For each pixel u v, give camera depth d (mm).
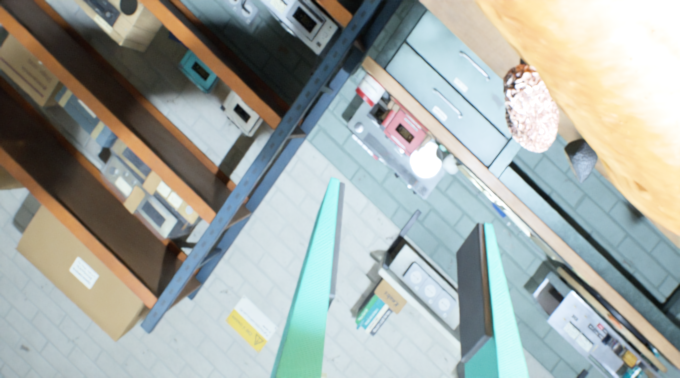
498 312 151
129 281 2137
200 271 2551
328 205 154
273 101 2467
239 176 2574
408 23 1856
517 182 1865
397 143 2026
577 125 189
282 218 2571
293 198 2553
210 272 2547
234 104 2149
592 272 1839
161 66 2561
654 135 154
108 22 2112
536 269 2472
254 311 2617
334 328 2589
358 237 2539
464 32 533
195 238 2619
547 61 158
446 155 2275
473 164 1847
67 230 2204
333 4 1964
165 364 2696
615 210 2412
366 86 1886
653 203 185
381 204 2516
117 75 2536
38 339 2750
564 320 2011
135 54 2569
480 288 157
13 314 2752
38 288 2725
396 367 2576
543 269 2469
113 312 2227
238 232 2516
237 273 2616
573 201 2429
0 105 2457
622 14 127
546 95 167
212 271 2562
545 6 135
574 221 2436
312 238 153
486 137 1885
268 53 2509
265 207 2572
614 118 158
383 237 2529
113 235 2318
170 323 2674
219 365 2665
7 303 2749
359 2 2446
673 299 2356
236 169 2569
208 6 2514
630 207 2409
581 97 161
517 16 146
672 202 176
